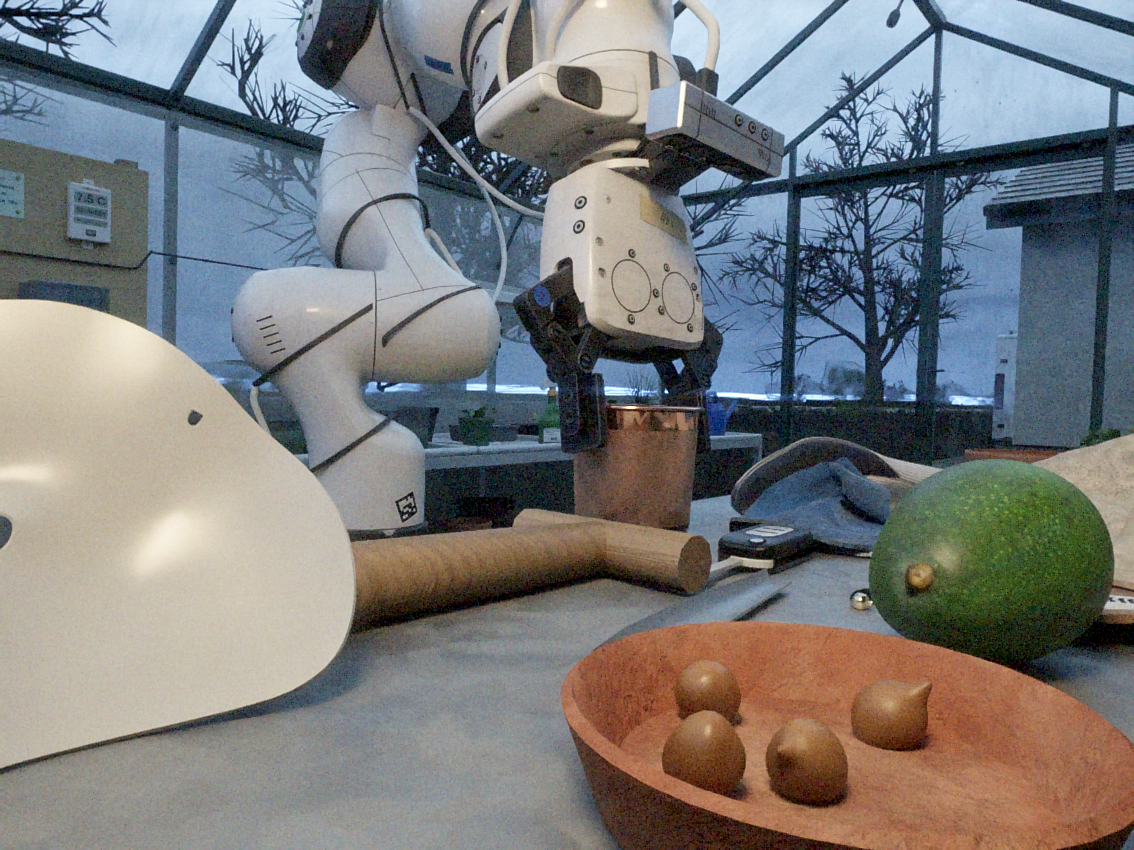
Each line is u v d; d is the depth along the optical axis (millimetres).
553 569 348
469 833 157
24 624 204
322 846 151
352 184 817
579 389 428
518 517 421
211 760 184
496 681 240
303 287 722
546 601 335
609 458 437
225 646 221
